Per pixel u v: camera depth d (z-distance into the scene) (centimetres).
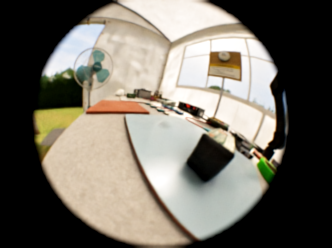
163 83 110.6
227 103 38.7
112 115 14.6
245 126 25.5
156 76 107.8
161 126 13.7
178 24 34.9
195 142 10.4
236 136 15.4
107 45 38.3
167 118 19.9
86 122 8.3
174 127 14.7
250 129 21.4
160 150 7.3
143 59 80.9
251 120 20.8
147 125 12.6
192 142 10.3
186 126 17.2
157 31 58.1
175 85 88.3
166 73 102.7
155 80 110.6
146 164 5.2
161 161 5.9
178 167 5.4
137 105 28.0
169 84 98.5
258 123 15.2
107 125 10.2
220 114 45.1
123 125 11.9
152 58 86.5
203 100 58.4
